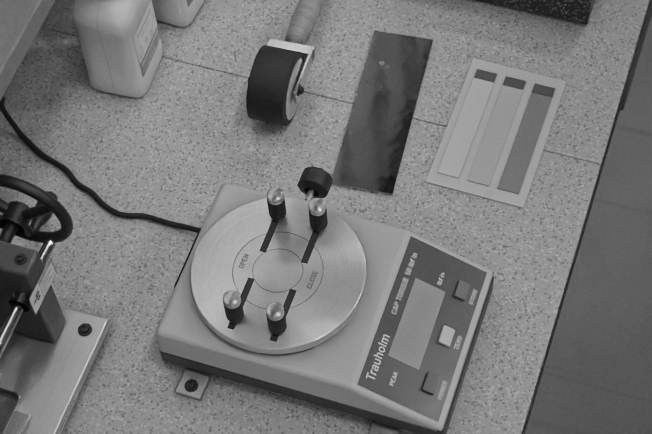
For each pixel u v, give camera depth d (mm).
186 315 1523
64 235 1553
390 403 1482
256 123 1734
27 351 1568
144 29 1699
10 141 1735
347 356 1492
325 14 1814
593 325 2592
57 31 1818
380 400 1481
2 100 1684
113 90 1752
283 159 1707
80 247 1657
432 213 1662
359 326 1509
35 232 1585
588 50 1770
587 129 1711
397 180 1686
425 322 1529
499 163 1690
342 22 1806
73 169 1711
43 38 1812
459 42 1783
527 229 1646
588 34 1782
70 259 1650
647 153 2771
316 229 1543
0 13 1184
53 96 1766
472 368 1562
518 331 1582
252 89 1672
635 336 2577
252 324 1497
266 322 1497
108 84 1744
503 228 1648
